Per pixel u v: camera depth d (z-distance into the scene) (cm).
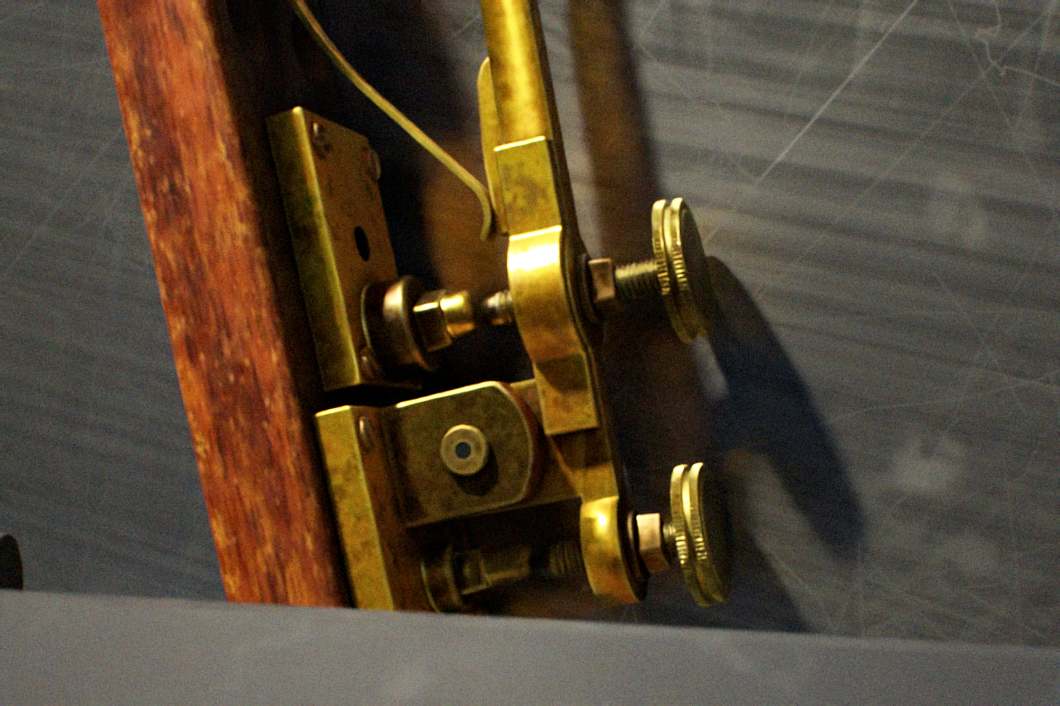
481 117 33.1
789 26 32.5
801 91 32.5
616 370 34.5
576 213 34.6
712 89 33.2
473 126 35.4
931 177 31.6
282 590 31.5
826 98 32.3
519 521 35.6
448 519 33.2
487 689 6.6
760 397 33.3
